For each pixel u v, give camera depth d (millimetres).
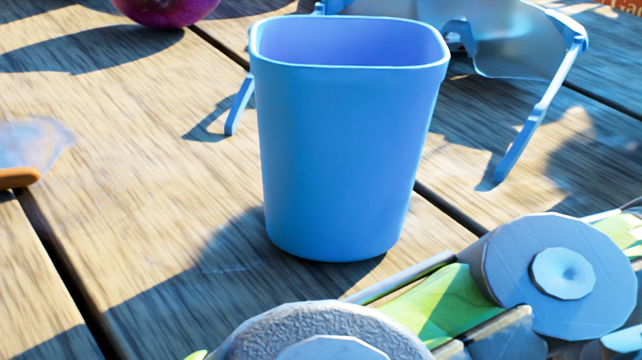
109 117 498
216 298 344
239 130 488
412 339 97
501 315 103
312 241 358
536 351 105
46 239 393
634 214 120
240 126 493
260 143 347
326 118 324
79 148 460
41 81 544
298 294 348
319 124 325
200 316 333
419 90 321
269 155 343
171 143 470
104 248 374
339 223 352
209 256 371
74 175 433
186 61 585
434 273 113
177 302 340
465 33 566
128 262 365
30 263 361
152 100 522
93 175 433
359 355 94
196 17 627
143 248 375
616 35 668
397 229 368
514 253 108
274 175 347
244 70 574
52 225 389
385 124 326
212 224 395
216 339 321
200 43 619
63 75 554
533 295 106
